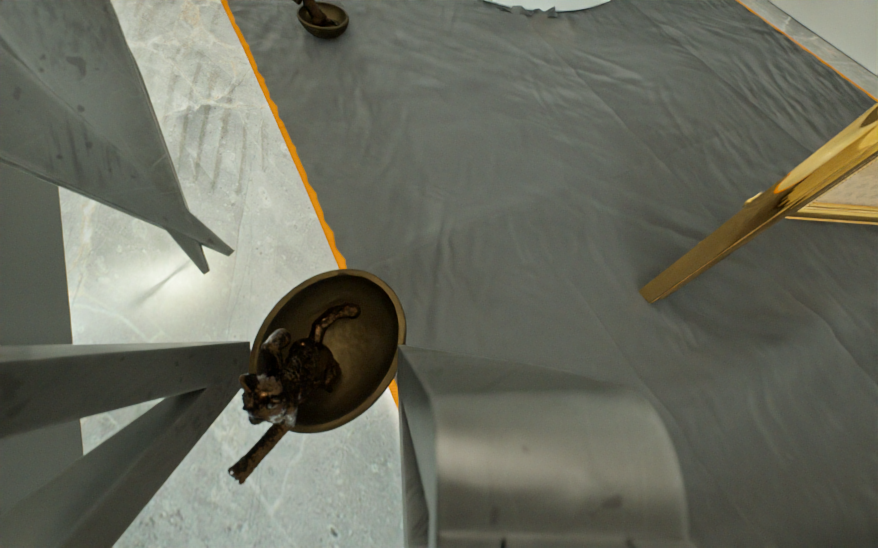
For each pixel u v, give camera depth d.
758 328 0.244
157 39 0.332
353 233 0.257
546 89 0.341
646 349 0.235
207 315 0.224
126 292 0.226
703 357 0.233
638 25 0.400
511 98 0.332
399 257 0.245
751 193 0.302
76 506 0.062
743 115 0.346
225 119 0.295
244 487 0.186
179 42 0.332
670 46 0.387
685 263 0.213
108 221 0.247
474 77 0.341
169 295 0.228
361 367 0.115
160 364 0.074
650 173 0.303
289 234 0.253
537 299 0.245
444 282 0.245
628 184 0.296
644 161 0.309
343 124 0.302
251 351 0.103
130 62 0.072
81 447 0.189
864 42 0.392
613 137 0.319
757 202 0.169
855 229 0.293
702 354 0.234
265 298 0.232
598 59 0.367
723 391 0.219
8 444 0.187
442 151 0.297
